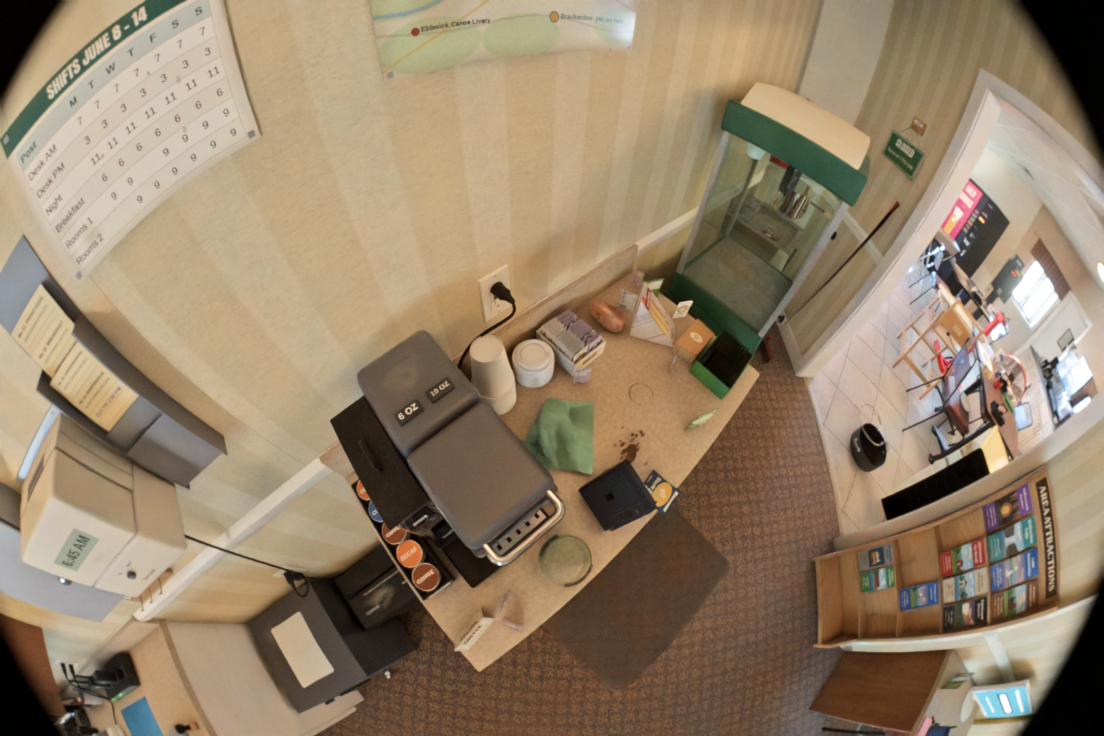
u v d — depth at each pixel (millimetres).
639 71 473
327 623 736
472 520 338
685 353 807
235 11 99
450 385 426
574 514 626
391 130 312
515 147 450
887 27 481
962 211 1949
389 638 965
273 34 145
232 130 182
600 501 588
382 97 275
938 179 616
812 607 1108
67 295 99
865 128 980
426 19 230
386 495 372
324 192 307
